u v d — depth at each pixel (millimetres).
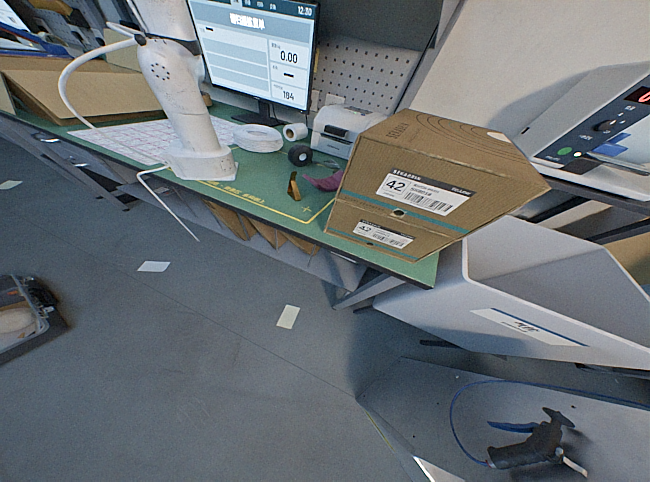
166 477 559
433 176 210
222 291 983
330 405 731
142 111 644
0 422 582
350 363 842
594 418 306
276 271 1120
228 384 728
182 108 339
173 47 293
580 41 459
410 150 198
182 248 1131
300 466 613
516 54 512
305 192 503
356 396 763
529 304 351
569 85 517
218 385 721
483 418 405
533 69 520
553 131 452
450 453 377
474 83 587
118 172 775
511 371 926
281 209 435
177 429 628
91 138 520
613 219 723
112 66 683
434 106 672
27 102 512
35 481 521
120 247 1071
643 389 965
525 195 190
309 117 894
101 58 793
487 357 956
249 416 676
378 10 549
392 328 986
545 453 284
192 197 1212
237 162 551
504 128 642
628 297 440
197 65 342
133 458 573
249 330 873
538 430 312
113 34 629
